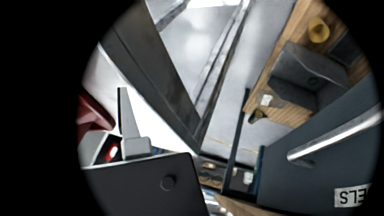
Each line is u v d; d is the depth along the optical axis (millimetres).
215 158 3898
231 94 1309
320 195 125
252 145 2332
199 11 722
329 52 517
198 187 65
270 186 235
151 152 72
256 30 753
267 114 1023
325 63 515
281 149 238
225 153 3184
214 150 3187
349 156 107
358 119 71
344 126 80
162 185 56
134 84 89
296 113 929
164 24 494
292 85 702
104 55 64
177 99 149
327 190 118
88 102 115
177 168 64
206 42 896
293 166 188
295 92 683
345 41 452
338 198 103
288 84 699
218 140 2525
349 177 100
